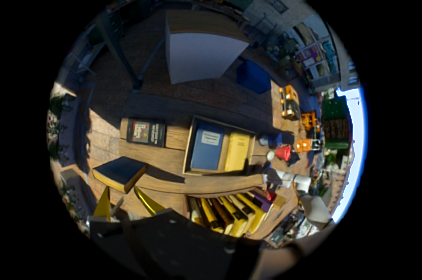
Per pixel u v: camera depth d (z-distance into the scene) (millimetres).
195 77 1128
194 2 518
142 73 957
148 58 975
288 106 1661
